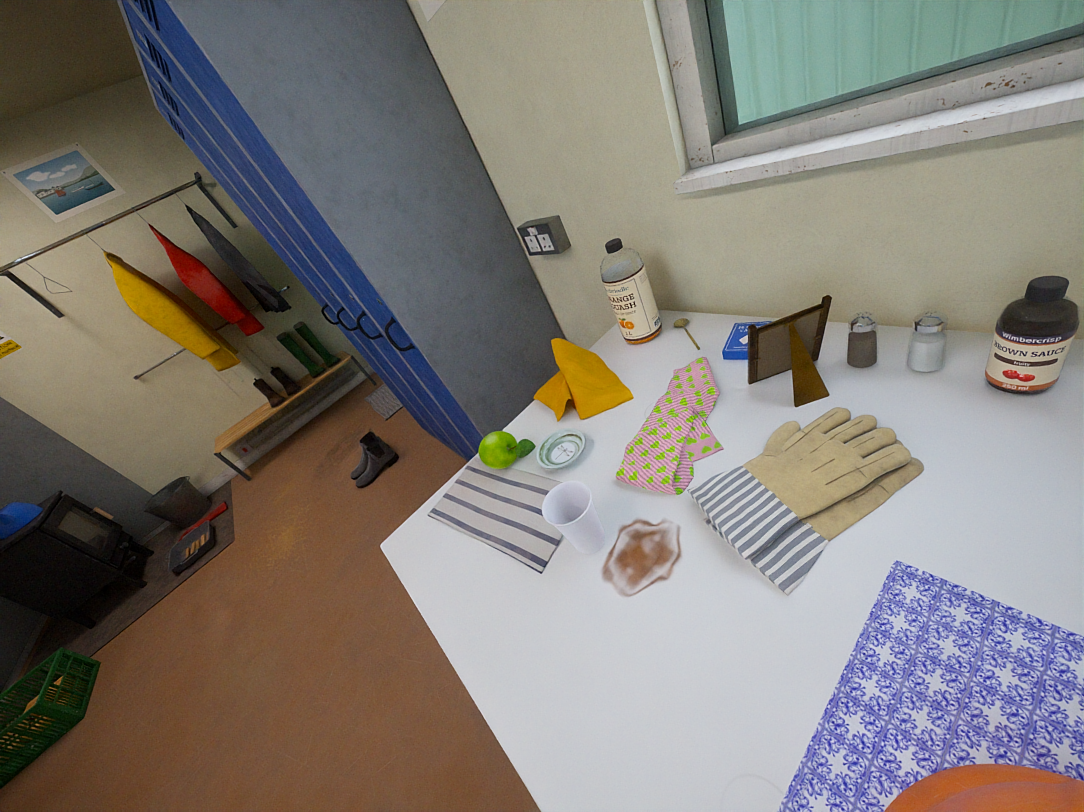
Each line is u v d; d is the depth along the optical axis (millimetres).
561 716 433
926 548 411
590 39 710
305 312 3335
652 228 884
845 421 540
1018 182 478
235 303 2551
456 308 1179
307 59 850
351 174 945
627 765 381
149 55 1066
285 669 1589
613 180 872
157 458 2967
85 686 1982
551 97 842
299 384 3283
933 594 382
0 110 2146
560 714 435
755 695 381
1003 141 466
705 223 790
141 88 2529
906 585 395
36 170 2353
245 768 1347
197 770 1416
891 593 395
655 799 356
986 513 413
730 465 579
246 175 1211
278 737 1382
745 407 647
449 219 1109
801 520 475
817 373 589
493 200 1175
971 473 445
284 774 1278
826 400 594
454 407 1350
